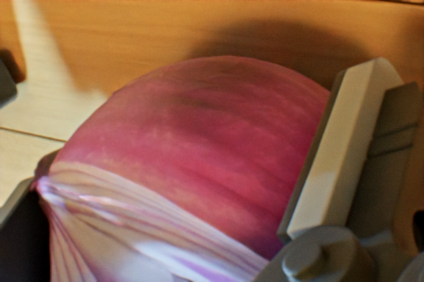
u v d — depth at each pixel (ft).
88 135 0.435
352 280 0.277
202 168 0.385
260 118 0.408
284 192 0.381
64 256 0.508
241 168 0.383
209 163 0.385
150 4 0.590
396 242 0.299
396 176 0.332
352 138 0.354
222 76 0.436
